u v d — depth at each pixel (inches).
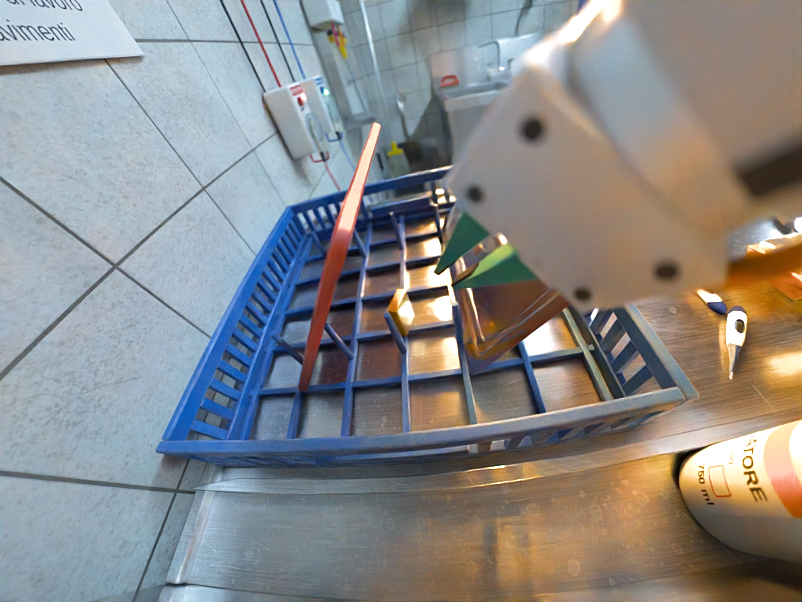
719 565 6.20
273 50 24.08
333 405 12.64
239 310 13.84
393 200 24.66
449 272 16.53
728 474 5.92
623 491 8.05
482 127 2.35
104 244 9.01
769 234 14.00
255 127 20.27
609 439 9.24
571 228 2.66
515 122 2.12
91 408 7.82
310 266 21.07
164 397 10.55
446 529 8.46
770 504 4.79
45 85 7.31
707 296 11.79
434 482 8.98
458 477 8.94
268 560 8.54
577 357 11.78
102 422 8.05
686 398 6.41
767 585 4.80
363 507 9.39
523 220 2.98
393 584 7.61
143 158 10.88
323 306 7.51
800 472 4.30
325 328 11.39
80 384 7.64
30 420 6.26
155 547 8.68
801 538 4.31
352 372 13.14
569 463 8.46
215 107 15.83
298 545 8.78
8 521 5.38
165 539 9.08
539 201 2.64
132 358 9.52
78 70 8.30
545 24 62.21
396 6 58.61
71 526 6.56
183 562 8.40
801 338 9.70
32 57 6.80
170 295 11.71
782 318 10.49
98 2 8.73
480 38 64.78
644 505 7.63
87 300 8.25
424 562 7.90
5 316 6.11
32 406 6.36
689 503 7.12
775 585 4.72
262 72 21.83
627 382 9.15
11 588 5.11
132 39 10.17
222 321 12.66
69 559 6.30
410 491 8.92
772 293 11.43
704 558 6.39
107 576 7.02
